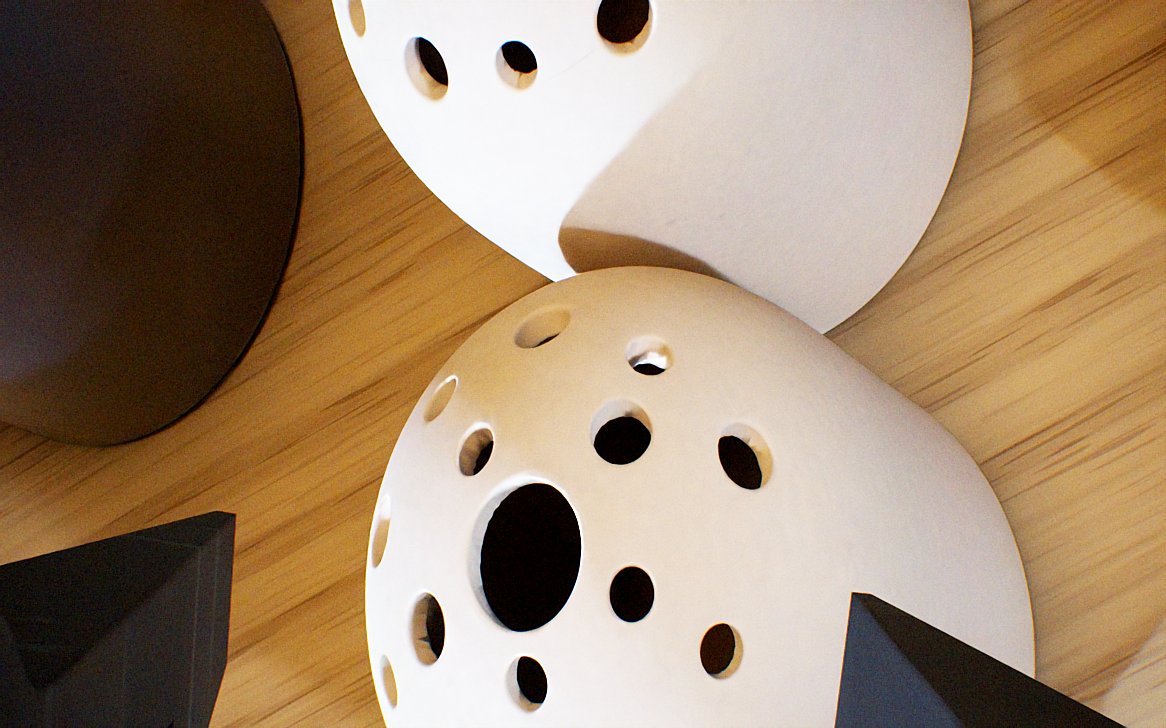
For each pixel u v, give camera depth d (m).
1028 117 0.487
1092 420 0.475
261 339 0.541
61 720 0.176
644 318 0.403
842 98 0.443
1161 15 0.480
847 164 0.454
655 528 0.388
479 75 0.415
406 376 0.527
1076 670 0.470
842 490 0.402
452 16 0.413
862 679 0.220
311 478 0.532
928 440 0.449
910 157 0.472
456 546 0.396
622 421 0.476
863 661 0.220
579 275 0.420
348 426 0.531
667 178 0.425
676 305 0.407
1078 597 0.472
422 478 0.404
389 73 0.425
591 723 0.388
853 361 0.437
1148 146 0.478
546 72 0.411
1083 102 0.484
